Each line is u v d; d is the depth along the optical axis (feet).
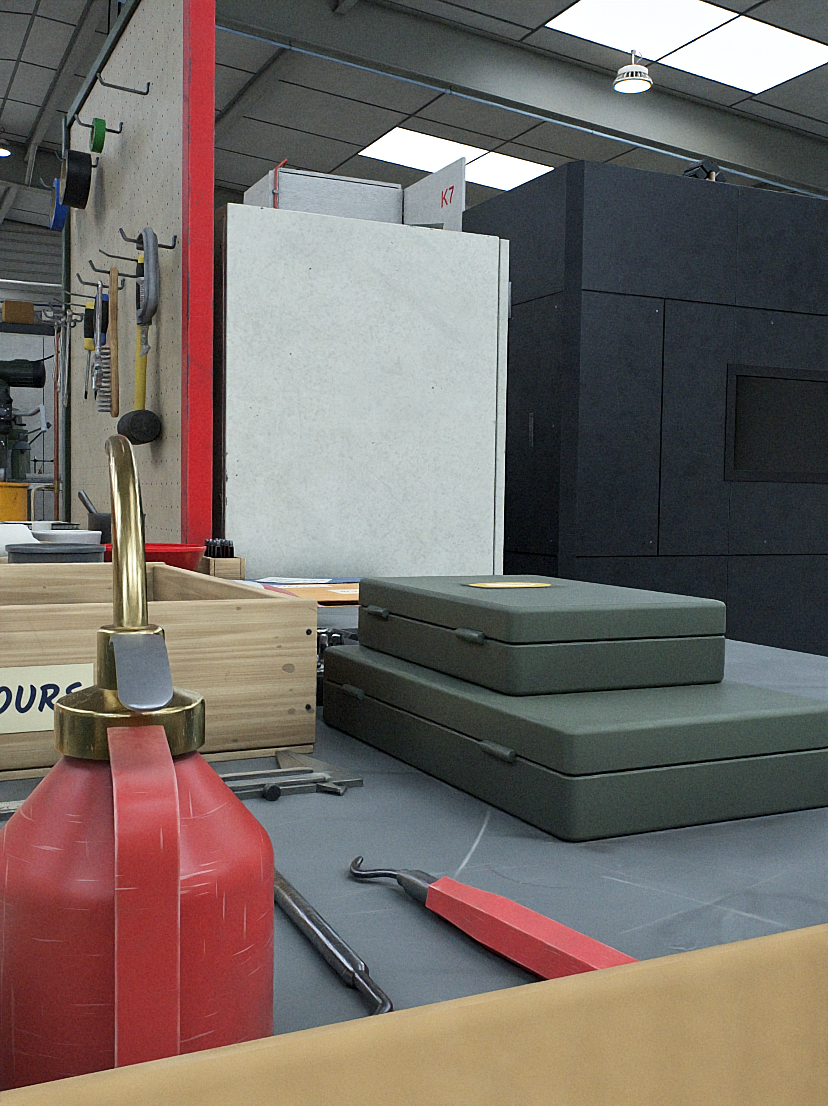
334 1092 0.231
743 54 31.433
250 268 5.752
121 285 7.237
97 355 6.792
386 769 1.839
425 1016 0.243
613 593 1.928
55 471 19.022
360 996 1.005
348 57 29.978
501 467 6.433
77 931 0.725
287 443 5.885
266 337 5.807
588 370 14.794
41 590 2.726
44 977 0.731
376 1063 0.235
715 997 0.274
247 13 28.852
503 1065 0.249
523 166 42.349
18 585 2.702
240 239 5.723
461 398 6.295
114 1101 0.212
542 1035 0.253
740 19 29.441
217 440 5.883
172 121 6.060
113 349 6.748
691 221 15.356
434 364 6.214
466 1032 0.244
